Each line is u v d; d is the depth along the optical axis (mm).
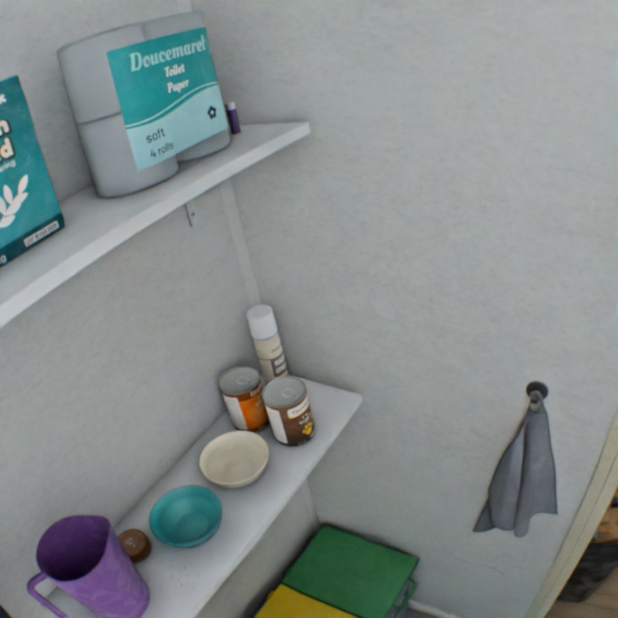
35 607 660
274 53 714
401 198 751
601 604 1330
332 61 675
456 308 807
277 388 892
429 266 792
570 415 788
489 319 783
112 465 789
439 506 1131
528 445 845
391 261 827
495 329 787
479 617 1374
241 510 807
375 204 782
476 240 720
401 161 715
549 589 1090
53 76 569
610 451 769
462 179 678
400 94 653
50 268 429
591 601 1356
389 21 594
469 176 670
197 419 956
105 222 502
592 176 565
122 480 812
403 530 1277
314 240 890
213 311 943
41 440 664
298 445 904
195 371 929
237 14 701
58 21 545
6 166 441
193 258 874
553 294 693
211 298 932
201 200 862
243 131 737
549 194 616
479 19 529
